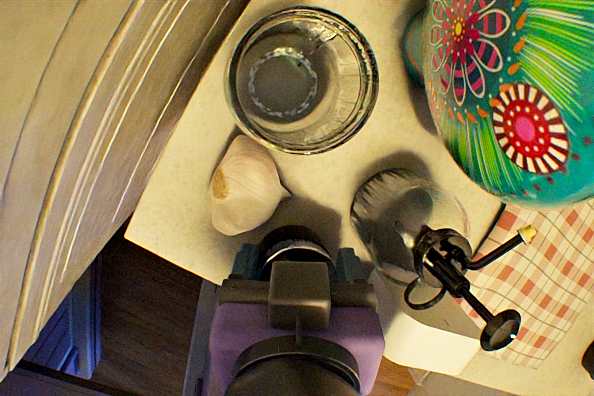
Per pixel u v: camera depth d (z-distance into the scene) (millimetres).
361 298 218
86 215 341
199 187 290
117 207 512
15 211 170
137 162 498
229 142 283
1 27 91
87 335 1091
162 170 282
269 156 252
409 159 308
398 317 256
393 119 296
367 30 272
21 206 176
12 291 207
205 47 505
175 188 288
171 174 284
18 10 94
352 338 188
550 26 119
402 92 290
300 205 307
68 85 167
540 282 370
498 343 157
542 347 407
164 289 1295
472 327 281
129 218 1199
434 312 278
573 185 142
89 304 1067
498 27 146
